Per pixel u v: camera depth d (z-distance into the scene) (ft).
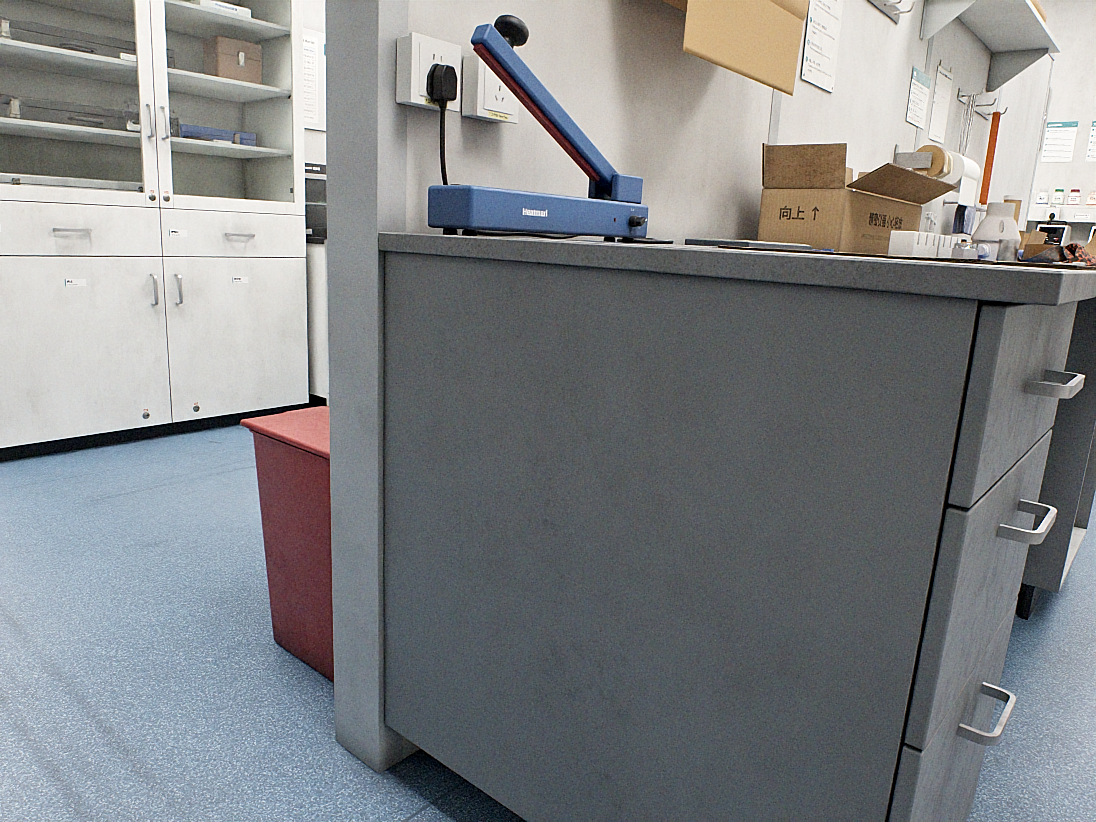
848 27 6.822
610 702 2.958
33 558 6.353
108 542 6.752
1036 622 6.107
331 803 3.827
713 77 5.284
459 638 3.501
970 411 2.001
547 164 4.185
